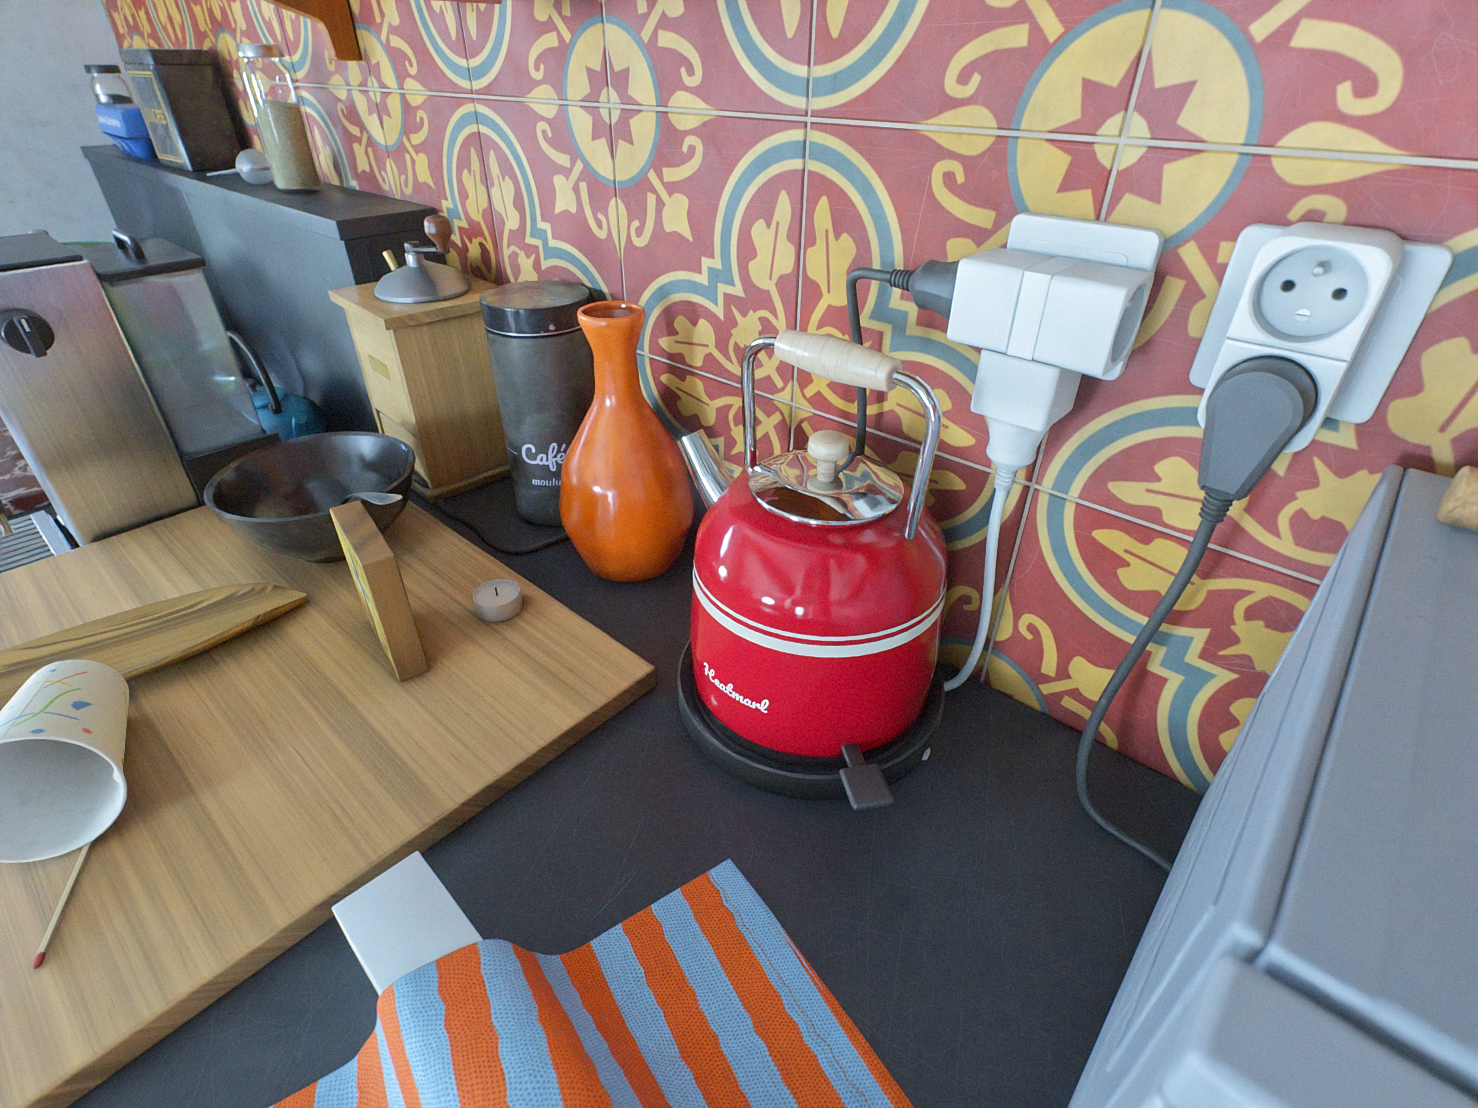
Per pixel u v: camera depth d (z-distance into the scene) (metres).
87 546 0.693
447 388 0.767
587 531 0.636
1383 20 0.300
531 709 0.525
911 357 0.507
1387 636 0.236
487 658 0.569
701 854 0.453
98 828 0.432
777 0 0.467
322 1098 0.344
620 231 0.650
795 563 0.424
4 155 1.257
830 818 0.476
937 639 0.485
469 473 0.825
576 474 0.626
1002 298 0.391
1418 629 0.239
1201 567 0.436
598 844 0.458
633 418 0.615
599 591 0.674
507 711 0.523
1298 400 0.308
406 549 0.693
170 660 0.537
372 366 0.785
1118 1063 0.230
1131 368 0.417
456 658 0.569
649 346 0.684
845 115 0.468
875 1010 0.380
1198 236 0.371
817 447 0.444
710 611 0.467
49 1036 0.349
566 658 0.570
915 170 0.453
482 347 0.776
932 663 0.488
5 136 1.250
